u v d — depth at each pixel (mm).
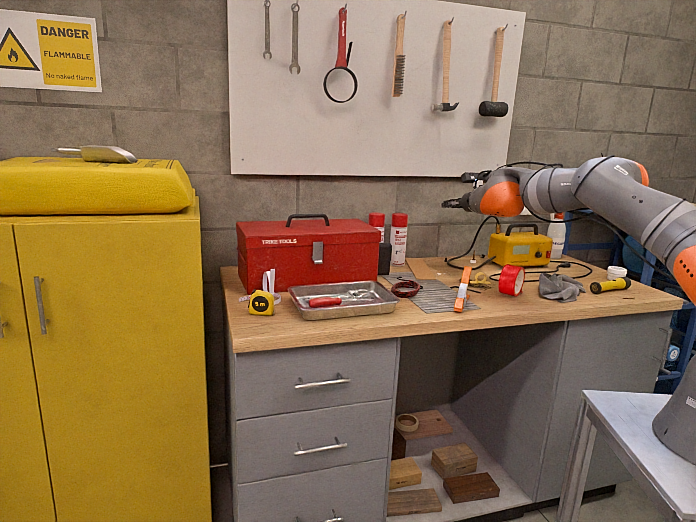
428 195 1908
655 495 953
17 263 1160
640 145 2159
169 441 1406
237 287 1528
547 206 1387
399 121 1756
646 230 1105
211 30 1519
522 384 1723
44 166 1187
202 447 1443
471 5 1718
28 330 1214
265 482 1331
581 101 2003
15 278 1165
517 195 1431
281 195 1730
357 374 1325
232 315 1309
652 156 2198
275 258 1463
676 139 2215
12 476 1295
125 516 1429
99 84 1466
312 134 1673
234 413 1293
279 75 1588
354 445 1389
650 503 1860
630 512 1811
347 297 1455
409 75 1720
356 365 1316
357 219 1734
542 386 1621
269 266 1463
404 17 1622
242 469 1297
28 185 1164
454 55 1750
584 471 1296
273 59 1568
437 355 2126
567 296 1531
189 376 1369
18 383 1234
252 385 1237
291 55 1582
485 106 1773
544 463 1657
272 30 1544
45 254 1171
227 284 1551
